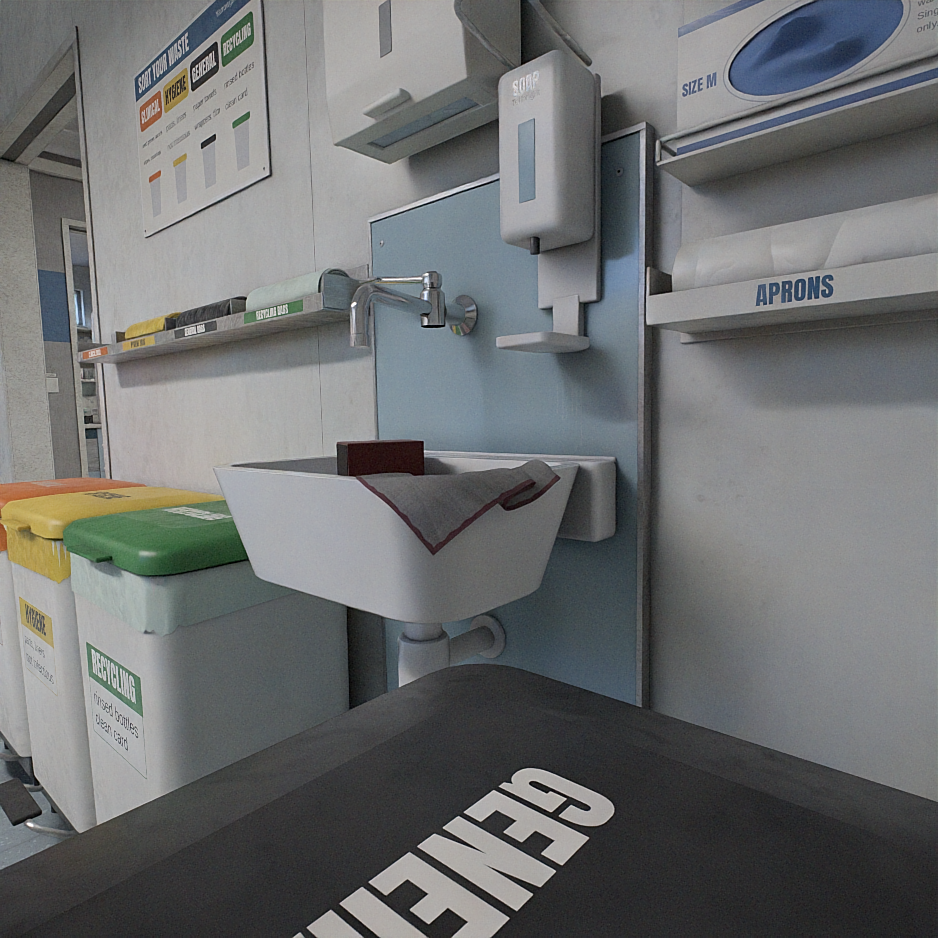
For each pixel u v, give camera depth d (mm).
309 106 1175
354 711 367
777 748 707
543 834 243
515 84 728
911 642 613
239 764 314
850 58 533
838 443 640
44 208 3602
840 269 529
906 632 615
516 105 729
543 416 856
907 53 506
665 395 759
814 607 668
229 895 216
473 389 936
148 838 252
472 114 848
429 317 873
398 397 1048
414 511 548
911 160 577
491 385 912
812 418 654
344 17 877
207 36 1384
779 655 696
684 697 776
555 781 277
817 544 661
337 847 239
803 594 675
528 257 850
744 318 613
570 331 800
